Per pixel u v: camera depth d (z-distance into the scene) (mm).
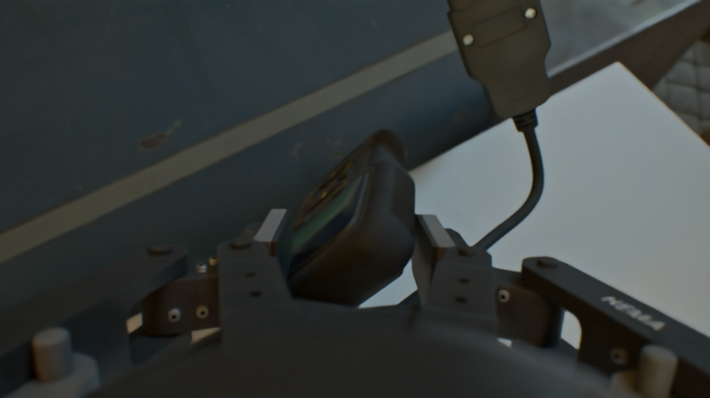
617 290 101
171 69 280
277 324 68
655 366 76
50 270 379
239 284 86
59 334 77
